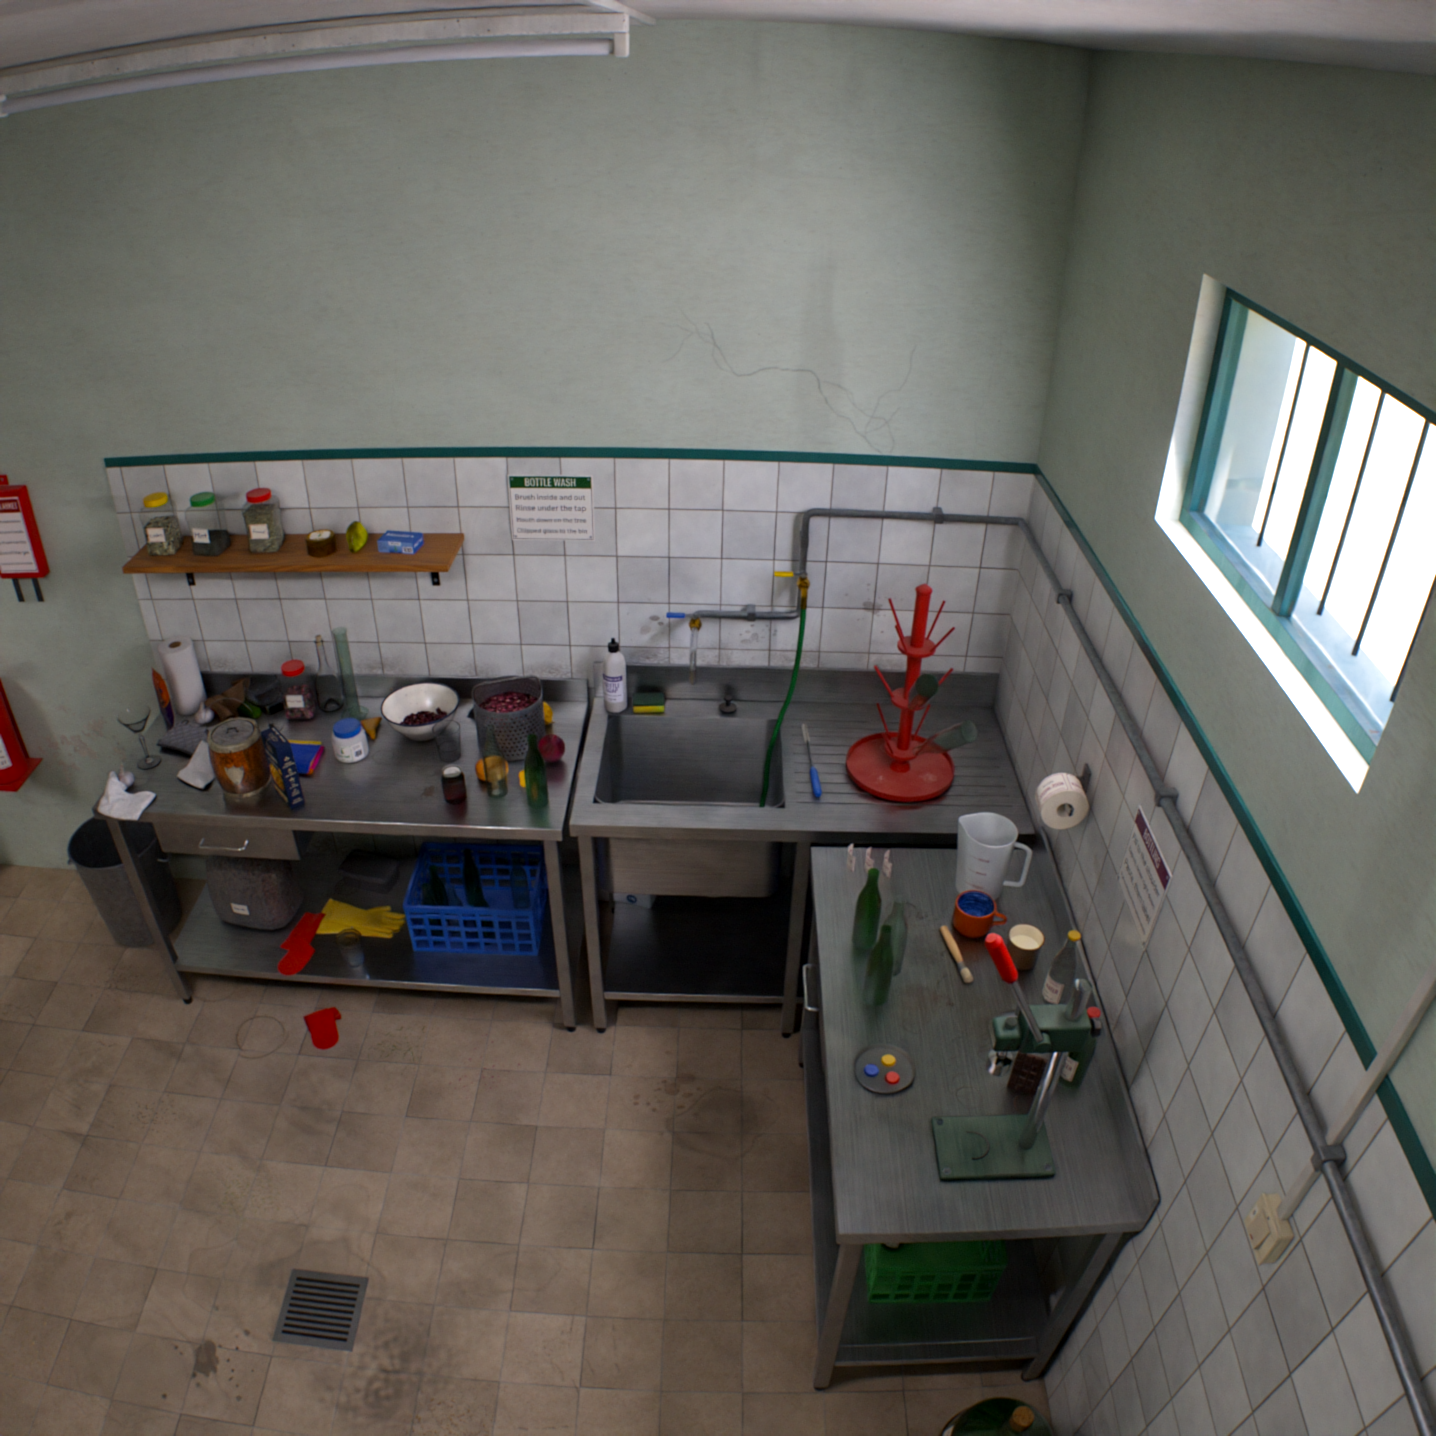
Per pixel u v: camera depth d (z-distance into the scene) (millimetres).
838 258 2625
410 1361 2413
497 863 3704
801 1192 2895
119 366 2739
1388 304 1230
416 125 2418
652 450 2914
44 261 2552
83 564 3091
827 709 3325
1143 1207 1911
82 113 2333
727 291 2676
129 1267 2528
